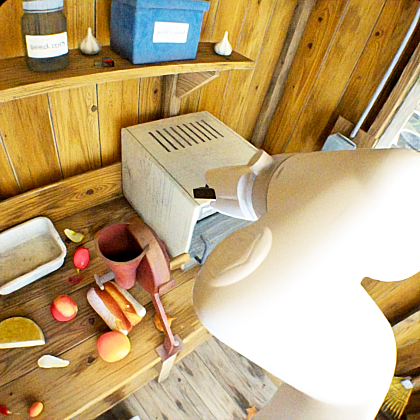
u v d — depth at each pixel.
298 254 0.112
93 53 0.518
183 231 0.699
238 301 0.111
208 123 0.884
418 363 1.148
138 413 1.197
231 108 1.158
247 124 1.319
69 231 0.796
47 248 0.763
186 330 0.698
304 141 1.255
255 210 0.236
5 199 0.738
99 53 0.542
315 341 0.112
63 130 0.731
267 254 0.118
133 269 0.481
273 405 0.177
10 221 0.716
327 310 0.111
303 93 1.160
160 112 0.917
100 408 1.006
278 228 0.128
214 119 0.918
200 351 1.479
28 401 0.496
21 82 0.398
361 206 0.119
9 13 0.444
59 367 0.565
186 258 0.665
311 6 0.953
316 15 0.965
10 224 0.722
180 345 0.662
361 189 0.123
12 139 0.643
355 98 0.995
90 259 0.778
